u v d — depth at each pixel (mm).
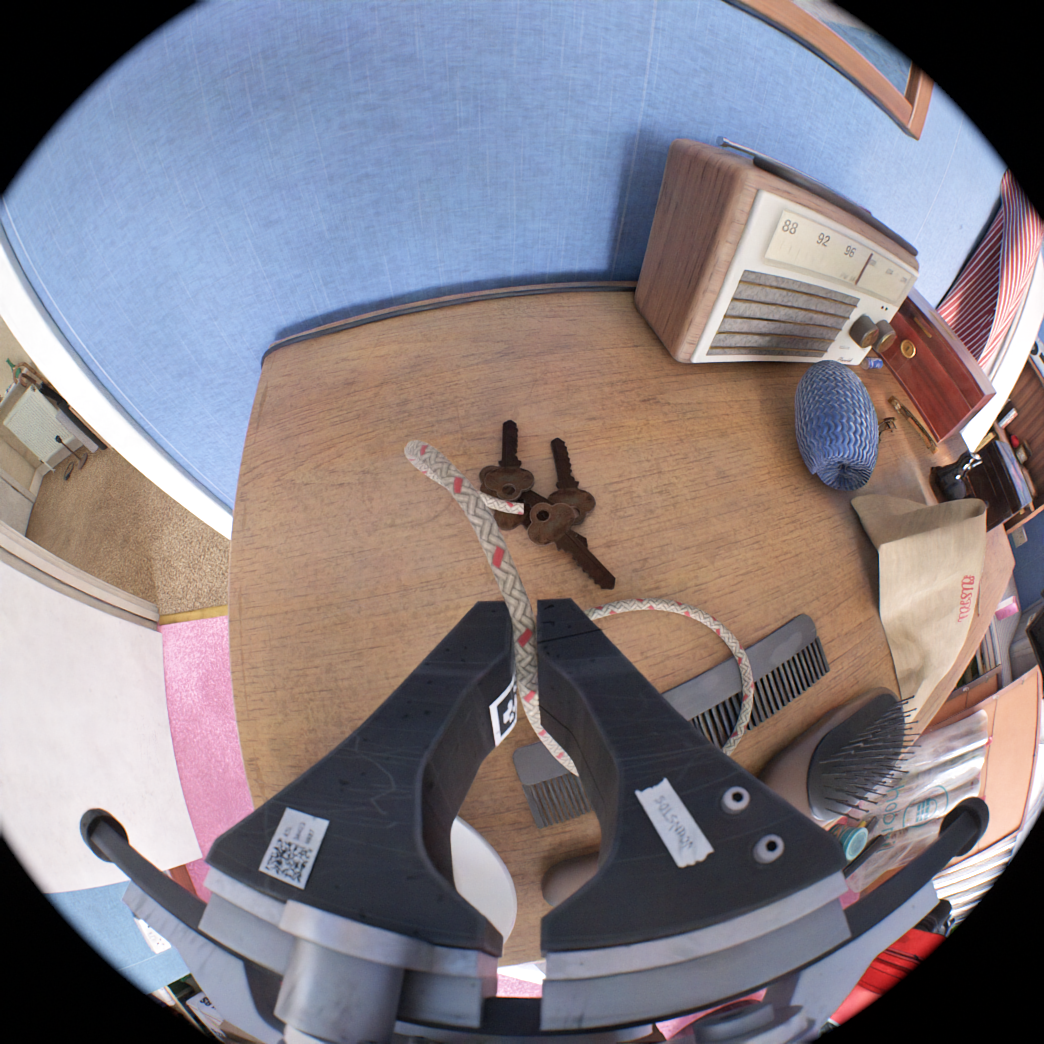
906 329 234
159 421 291
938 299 311
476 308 269
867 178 159
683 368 244
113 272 133
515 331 256
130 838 343
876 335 191
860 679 146
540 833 125
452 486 92
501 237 258
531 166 202
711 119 155
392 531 187
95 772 365
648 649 162
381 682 154
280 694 148
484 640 80
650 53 105
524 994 451
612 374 237
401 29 77
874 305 179
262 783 126
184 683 860
